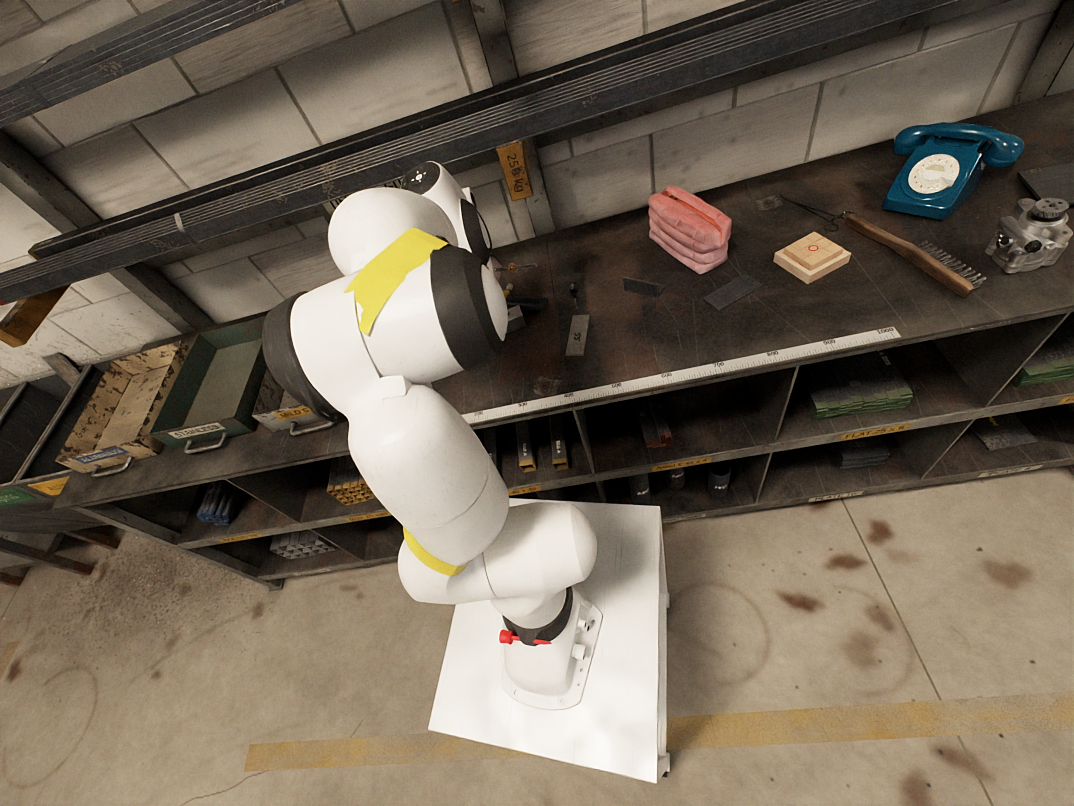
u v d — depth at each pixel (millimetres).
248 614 1938
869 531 1490
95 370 1829
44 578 2374
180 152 1227
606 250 1238
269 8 700
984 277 866
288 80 1109
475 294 379
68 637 2127
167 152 1226
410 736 1525
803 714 1290
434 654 1647
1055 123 1058
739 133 1246
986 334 1059
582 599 794
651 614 828
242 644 1871
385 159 922
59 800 1725
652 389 963
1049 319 906
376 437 381
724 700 1354
